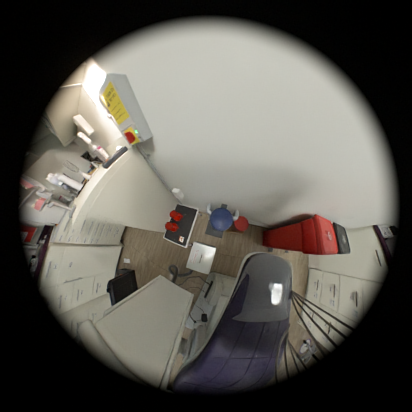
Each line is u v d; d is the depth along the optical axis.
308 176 0.148
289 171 0.181
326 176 0.098
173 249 0.768
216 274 0.623
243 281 0.227
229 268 0.673
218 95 0.075
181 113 0.123
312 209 0.259
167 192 0.614
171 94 0.072
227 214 0.425
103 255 0.374
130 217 0.303
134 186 0.296
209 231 0.853
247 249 0.755
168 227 0.625
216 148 0.219
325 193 0.139
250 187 0.345
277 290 0.169
